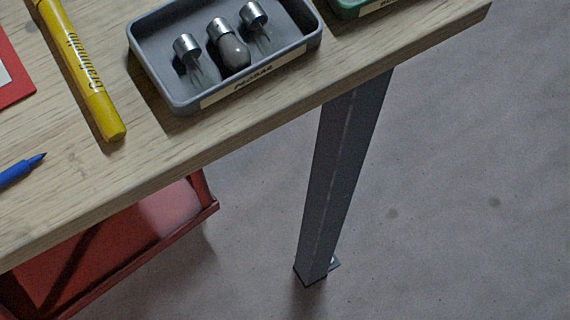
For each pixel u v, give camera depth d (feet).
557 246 4.623
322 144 2.850
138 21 1.753
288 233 4.601
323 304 4.468
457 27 1.898
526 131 4.866
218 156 1.792
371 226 4.631
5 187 1.679
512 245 4.617
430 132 4.843
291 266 4.536
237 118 1.749
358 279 4.522
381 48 1.819
